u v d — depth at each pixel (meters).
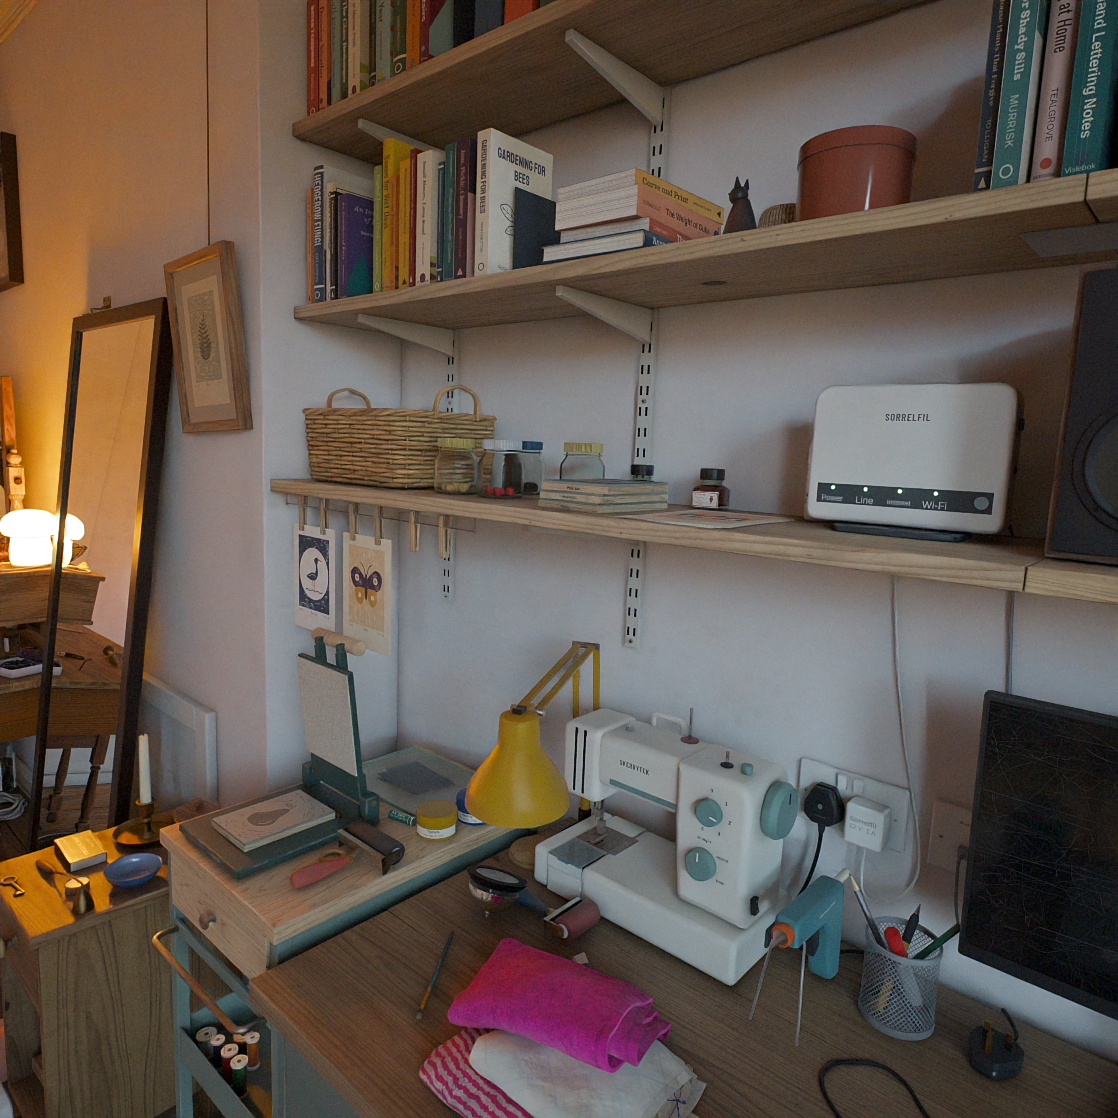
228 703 1.591
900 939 0.853
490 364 1.444
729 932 0.945
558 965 0.861
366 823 1.158
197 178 1.503
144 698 1.834
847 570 1.026
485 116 1.264
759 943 0.971
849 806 1.007
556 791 0.922
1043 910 0.775
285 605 1.487
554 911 1.047
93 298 1.918
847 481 0.856
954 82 0.898
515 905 1.088
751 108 1.065
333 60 1.310
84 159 1.886
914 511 0.816
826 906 0.903
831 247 0.792
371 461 1.276
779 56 1.033
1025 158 0.664
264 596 1.456
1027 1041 0.869
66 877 1.425
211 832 1.155
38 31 2.031
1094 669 0.852
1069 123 0.636
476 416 1.327
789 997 0.925
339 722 1.211
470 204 1.117
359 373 1.547
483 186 1.085
